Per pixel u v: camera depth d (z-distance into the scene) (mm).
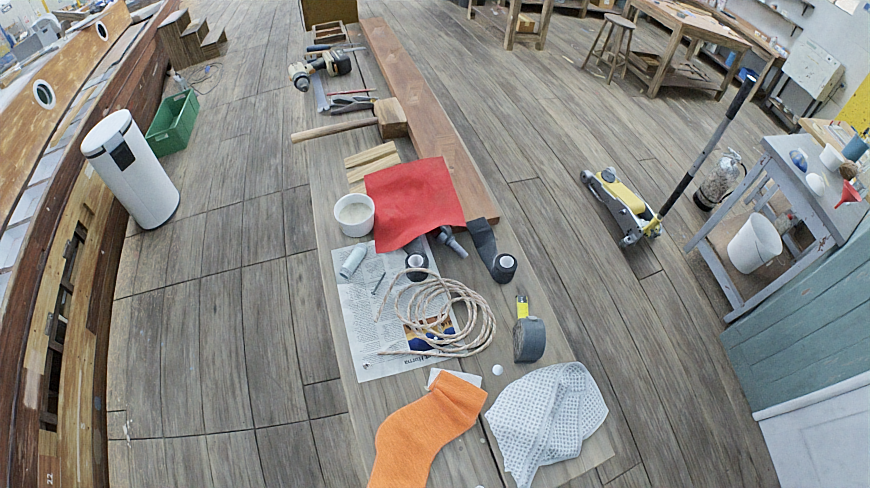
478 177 834
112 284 1525
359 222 718
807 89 2329
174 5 3283
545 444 500
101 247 1431
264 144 2089
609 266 1632
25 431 563
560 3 3787
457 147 891
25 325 733
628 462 1086
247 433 1129
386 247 748
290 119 2243
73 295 1108
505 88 2534
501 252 753
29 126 1200
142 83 2173
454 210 769
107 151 1143
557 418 543
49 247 966
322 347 1367
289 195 1832
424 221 776
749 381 1165
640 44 3666
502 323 660
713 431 1111
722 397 1201
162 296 1438
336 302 674
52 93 1447
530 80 2646
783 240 1800
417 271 665
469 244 763
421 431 537
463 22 3400
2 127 944
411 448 520
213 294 1470
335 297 680
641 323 1451
